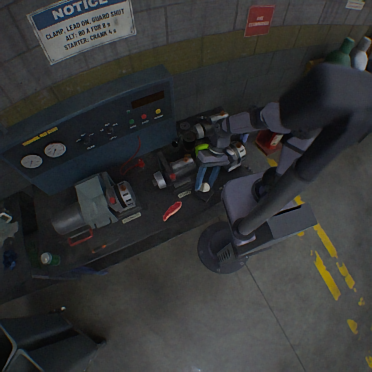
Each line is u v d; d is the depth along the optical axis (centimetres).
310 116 22.0
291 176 35.0
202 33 94.5
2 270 98.5
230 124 65.4
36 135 81.5
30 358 71.2
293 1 92.9
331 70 17.6
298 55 138.5
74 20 63.1
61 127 85.6
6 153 79.1
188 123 145.6
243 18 94.6
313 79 19.1
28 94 78.3
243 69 130.0
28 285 146.9
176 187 121.4
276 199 42.7
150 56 94.4
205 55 107.8
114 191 104.6
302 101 21.9
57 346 99.6
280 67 143.2
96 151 110.6
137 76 92.9
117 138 110.2
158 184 115.4
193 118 147.8
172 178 105.2
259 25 101.5
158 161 122.8
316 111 20.3
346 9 108.6
